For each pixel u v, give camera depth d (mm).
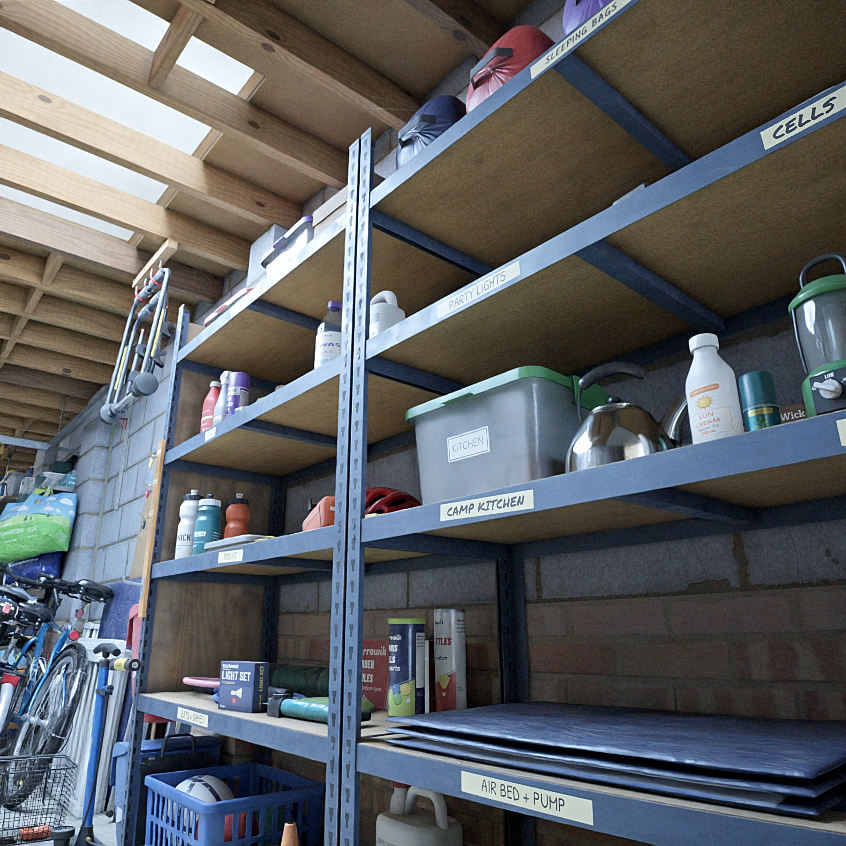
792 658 1002
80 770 2514
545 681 1347
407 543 1291
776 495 976
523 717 1034
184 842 1665
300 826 1653
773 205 875
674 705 1130
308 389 1445
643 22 1002
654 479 759
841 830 549
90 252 2966
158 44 2174
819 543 1008
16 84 2123
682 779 679
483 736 900
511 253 1639
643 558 1237
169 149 2462
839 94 677
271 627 2229
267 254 1968
